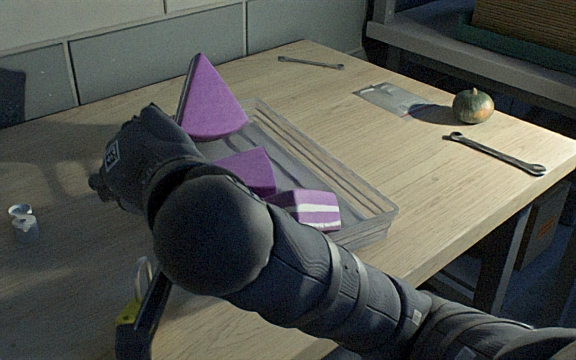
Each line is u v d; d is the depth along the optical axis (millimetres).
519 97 1358
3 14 935
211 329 629
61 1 989
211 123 922
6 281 685
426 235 775
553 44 1274
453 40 1428
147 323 395
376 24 1522
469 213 819
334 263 407
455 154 958
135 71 1145
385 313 477
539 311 1923
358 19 1538
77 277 693
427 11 1626
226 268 327
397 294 497
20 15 954
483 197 854
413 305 508
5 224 776
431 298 562
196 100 913
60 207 811
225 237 324
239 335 623
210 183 339
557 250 1872
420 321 525
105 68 1098
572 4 1217
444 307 503
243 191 343
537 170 921
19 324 630
